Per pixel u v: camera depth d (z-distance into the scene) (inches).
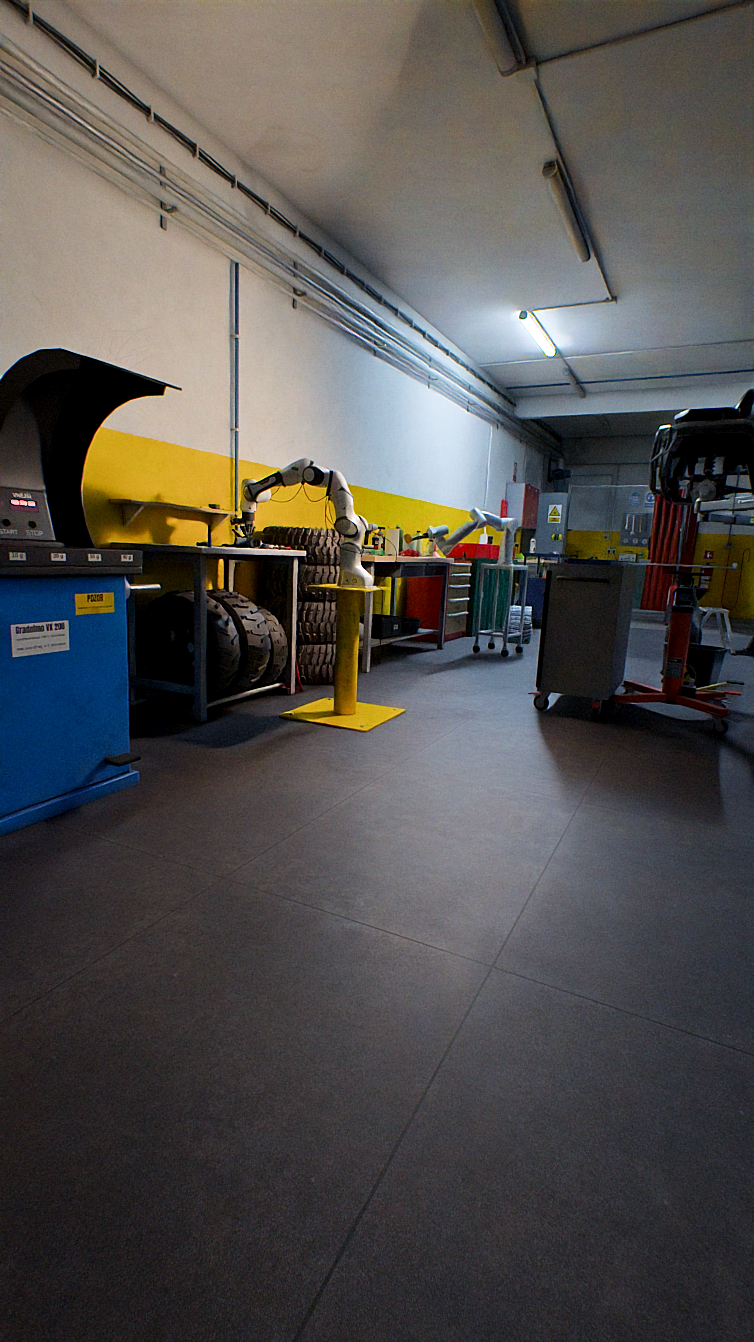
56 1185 38.11
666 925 67.70
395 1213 37.30
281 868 75.46
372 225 186.59
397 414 247.84
